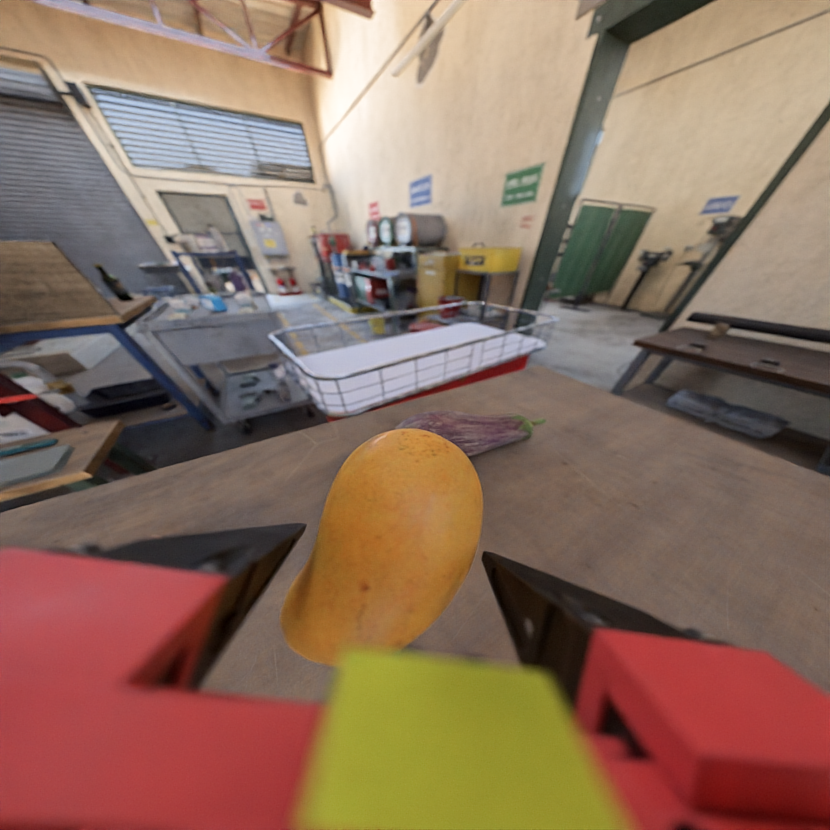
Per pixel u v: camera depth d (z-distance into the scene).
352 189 4.195
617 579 0.253
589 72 1.365
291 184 4.761
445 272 2.346
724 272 1.243
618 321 3.631
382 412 0.511
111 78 3.341
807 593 0.242
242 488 0.350
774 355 1.041
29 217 3.775
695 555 0.273
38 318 0.883
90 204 3.949
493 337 0.962
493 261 1.977
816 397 1.159
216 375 2.116
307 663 0.202
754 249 1.145
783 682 0.051
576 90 1.439
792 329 1.022
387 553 0.086
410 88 2.408
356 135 3.482
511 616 0.085
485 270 2.053
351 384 0.921
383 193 3.474
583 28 1.324
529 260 2.070
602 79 1.400
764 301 1.177
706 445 0.424
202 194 4.430
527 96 1.646
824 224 0.989
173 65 3.483
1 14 2.829
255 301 1.381
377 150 3.214
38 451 0.672
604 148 3.905
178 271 4.181
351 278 3.931
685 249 3.551
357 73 2.966
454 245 2.720
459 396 0.565
